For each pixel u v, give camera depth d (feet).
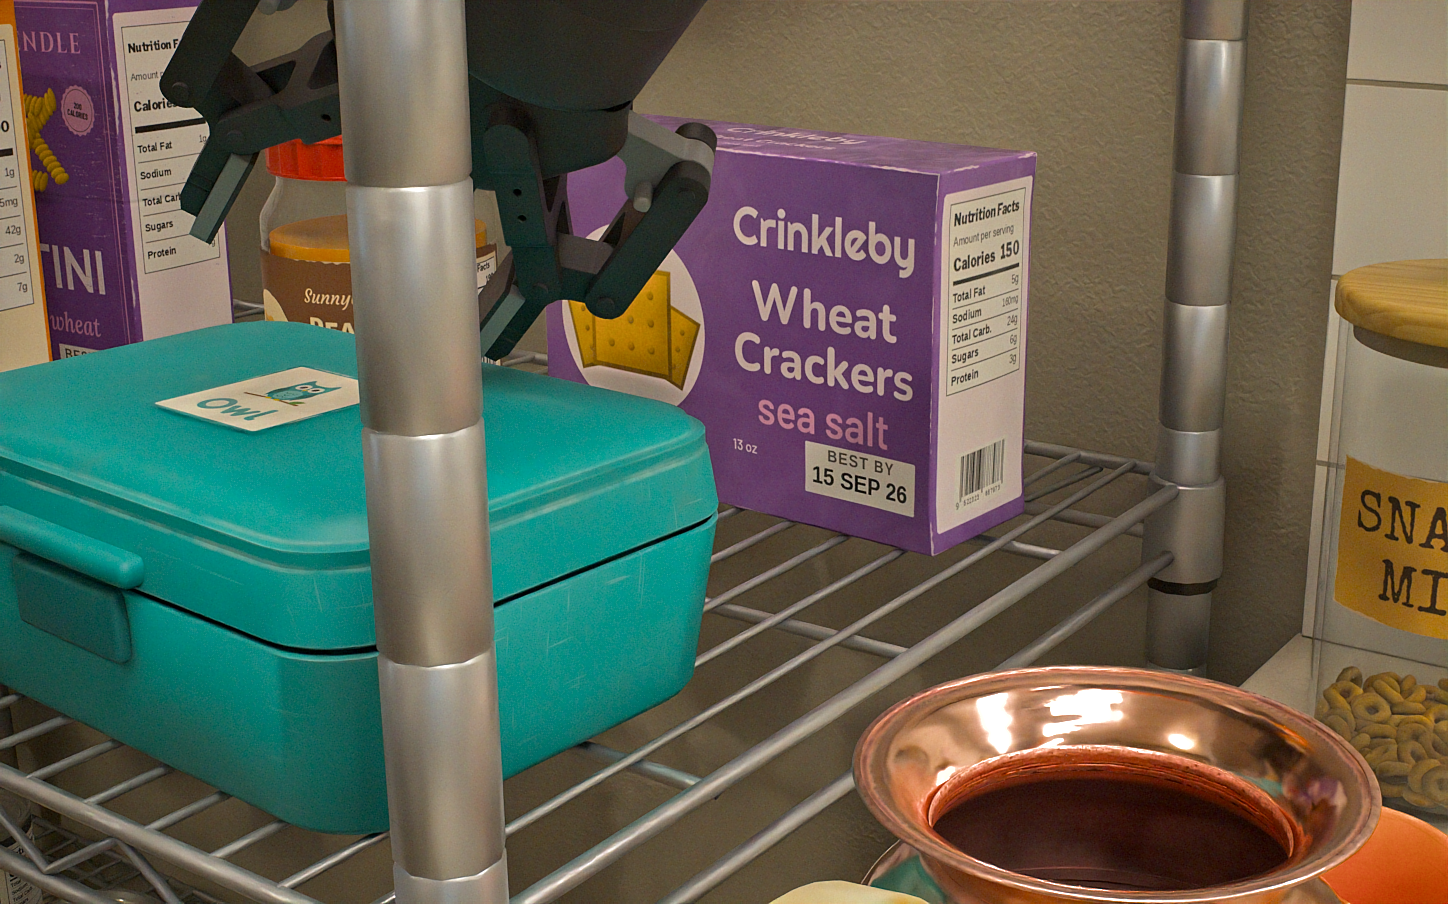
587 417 1.724
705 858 3.316
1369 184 2.334
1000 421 2.235
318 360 1.933
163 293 2.617
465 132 1.214
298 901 1.444
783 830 1.747
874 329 2.149
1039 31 2.575
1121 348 2.620
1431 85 2.262
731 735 3.210
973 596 2.860
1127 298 2.596
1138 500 2.661
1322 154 2.392
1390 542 1.968
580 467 1.626
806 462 2.259
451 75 1.193
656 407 1.765
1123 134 2.541
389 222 1.201
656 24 1.466
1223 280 2.358
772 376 2.259
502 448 1.631
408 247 1.205
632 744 3.351
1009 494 2.283
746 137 2.317
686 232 2.294
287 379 1.846
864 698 1.834
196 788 4.167
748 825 3.238
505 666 1.580
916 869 1.390
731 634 3.156
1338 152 2.380
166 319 2.629
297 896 1.451
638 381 2.403
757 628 1.974
